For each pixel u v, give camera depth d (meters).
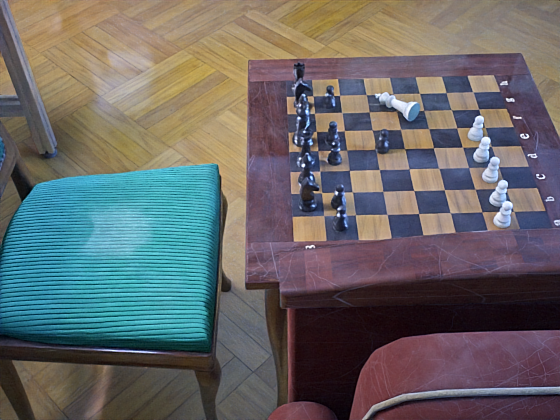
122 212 1.340
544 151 1.150
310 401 0.953
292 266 0.779
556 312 0.819
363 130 1.195
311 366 0.893
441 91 1.263
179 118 2.302
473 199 1.079
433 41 2.571
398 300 0.761
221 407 1.597
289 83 1.290
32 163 2.170
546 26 2.621
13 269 1.259
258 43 2.587
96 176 1.446
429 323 0.831
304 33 2.625
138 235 1.299
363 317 0.822
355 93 1.265
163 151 2.194
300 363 0.888
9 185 2.106
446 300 0.761
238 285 1.832
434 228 1.041
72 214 1.337
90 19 2.724
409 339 0.728
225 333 1.732
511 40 2.564
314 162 1.135
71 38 2.637
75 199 1.370
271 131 1.199
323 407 0.939
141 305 1.213
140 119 2.303
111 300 1.219
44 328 1.209
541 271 0.732
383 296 0.755
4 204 2.052
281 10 2.738
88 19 2.724
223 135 2.240
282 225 1.052
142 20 2.711
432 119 1.211
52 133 2.156
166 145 2.213
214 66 2.495
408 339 0.729
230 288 1.807
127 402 1.611
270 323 1.117
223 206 1.552
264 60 1.340
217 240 1.354
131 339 1.203
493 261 0.743
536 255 0.746
